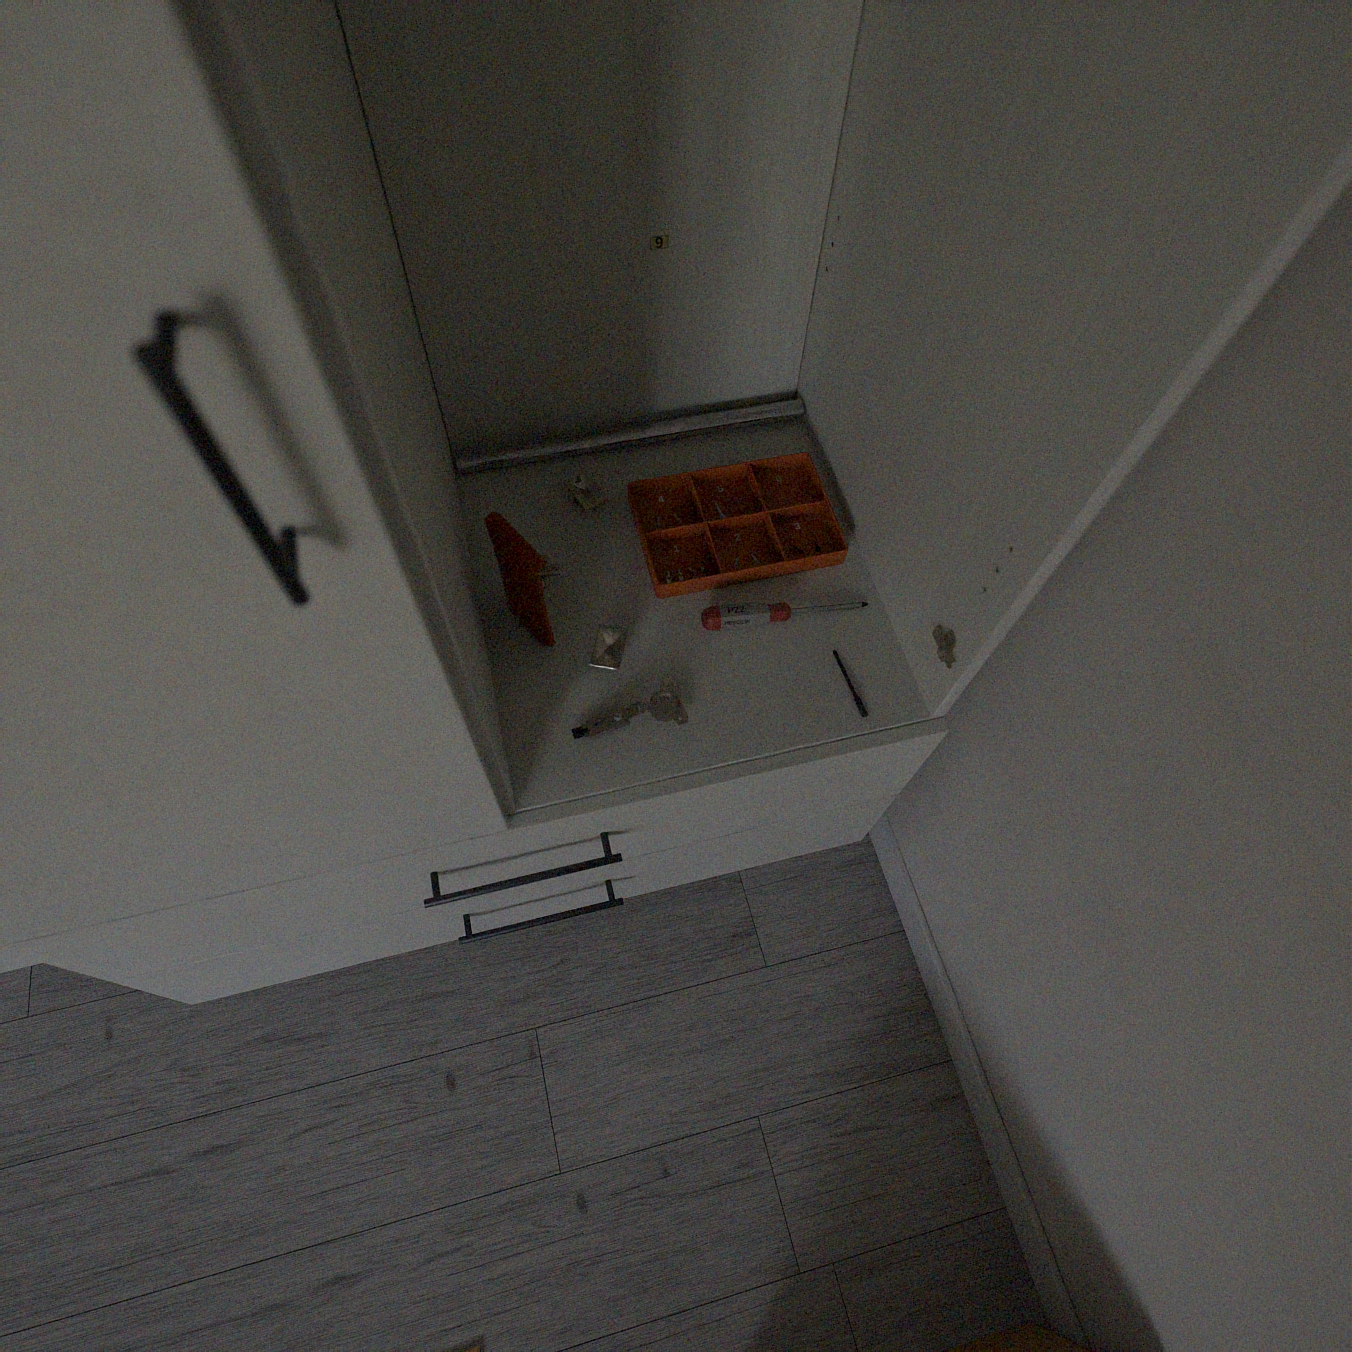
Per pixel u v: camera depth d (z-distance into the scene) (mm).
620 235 943
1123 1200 925
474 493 1104
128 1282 1122
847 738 977
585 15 766
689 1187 1198
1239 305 494
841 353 1024
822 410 1117
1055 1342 1043
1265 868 642
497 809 844
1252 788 638
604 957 1333
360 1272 1138
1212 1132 761
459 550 867
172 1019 1267
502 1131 1219
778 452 1157
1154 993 801
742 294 1043
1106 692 780
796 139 905
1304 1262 684
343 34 741
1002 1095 1167
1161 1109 827
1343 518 526
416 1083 1242
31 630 450
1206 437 614
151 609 459
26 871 700
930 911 1282
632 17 777
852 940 1361
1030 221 647
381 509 450
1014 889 1020
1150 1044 823
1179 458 642
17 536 392
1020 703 925
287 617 494
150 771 609
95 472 372
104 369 331
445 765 724
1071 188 599
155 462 375
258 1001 1283
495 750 782
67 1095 1217
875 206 873
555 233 923
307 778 681
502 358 1032
